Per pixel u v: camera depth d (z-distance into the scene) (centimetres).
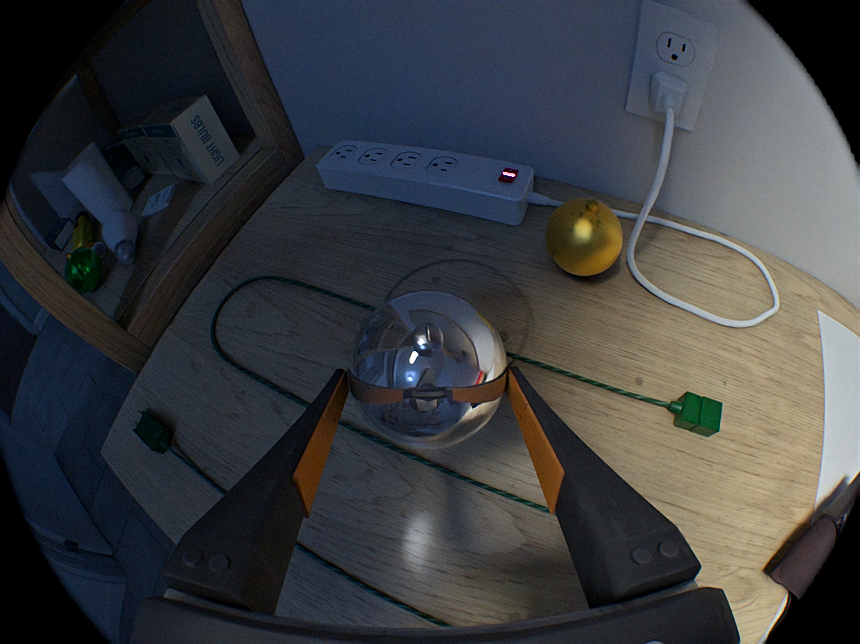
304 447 9.7
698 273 29.9
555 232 27.9
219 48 32.1
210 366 31.7
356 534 23.3
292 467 8.8
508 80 30.2
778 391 23.1
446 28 27.5
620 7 19.3
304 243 37.8
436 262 34.0
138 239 41.9
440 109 36.4
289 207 41.5
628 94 25.6
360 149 39.4
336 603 20.8
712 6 14.1
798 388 22.7
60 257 47.5
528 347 28.7
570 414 25.6
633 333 28.0
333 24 30.2
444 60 30.8
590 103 28.6
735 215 29.7
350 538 23.1
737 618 14.9
